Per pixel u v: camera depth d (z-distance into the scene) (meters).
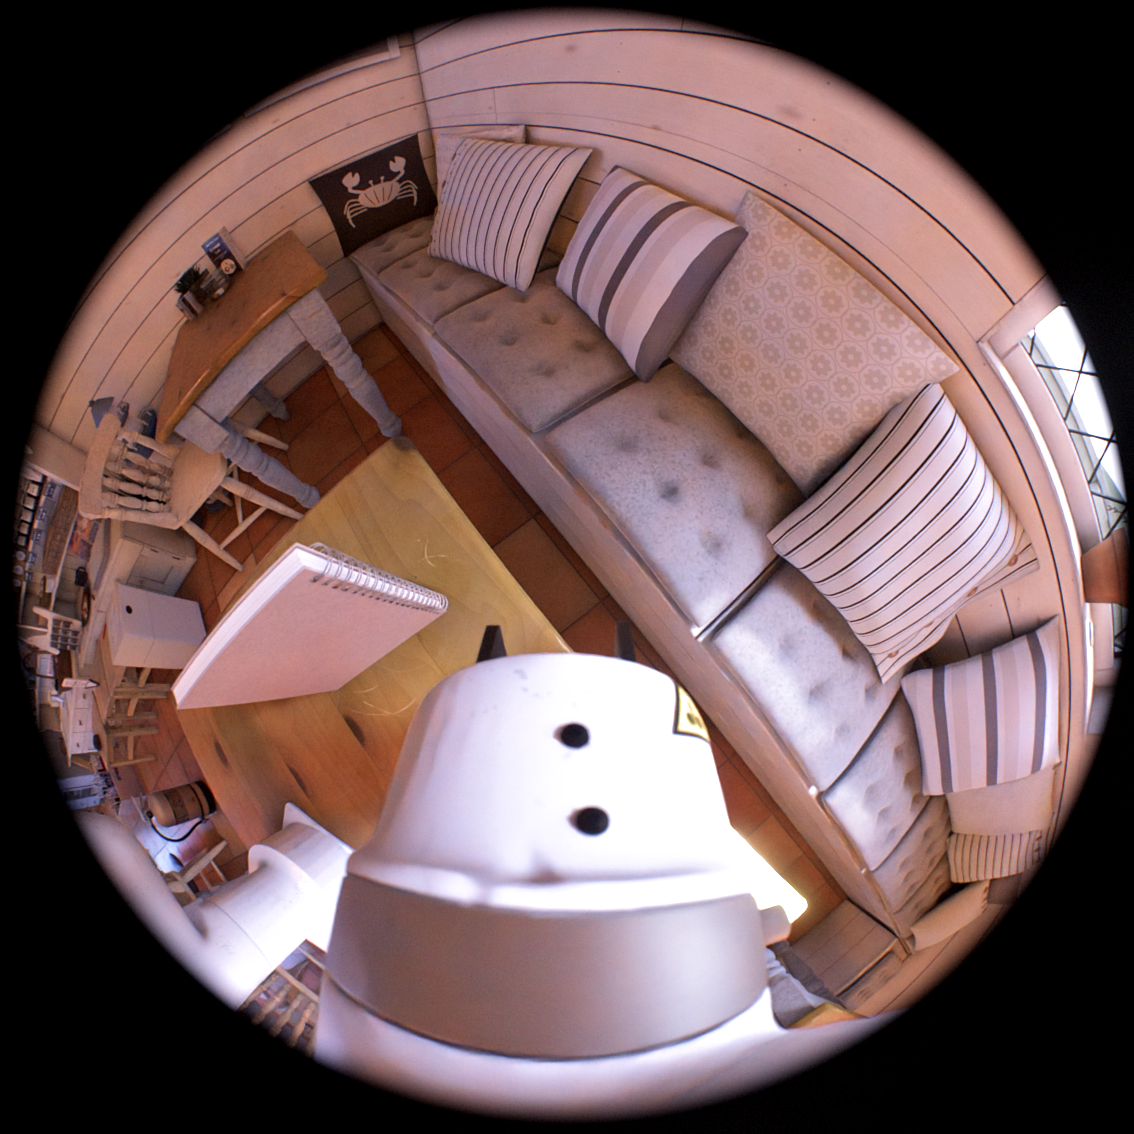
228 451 0.604
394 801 0.052
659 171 0.368
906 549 0.359
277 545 0.304
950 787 0.340
